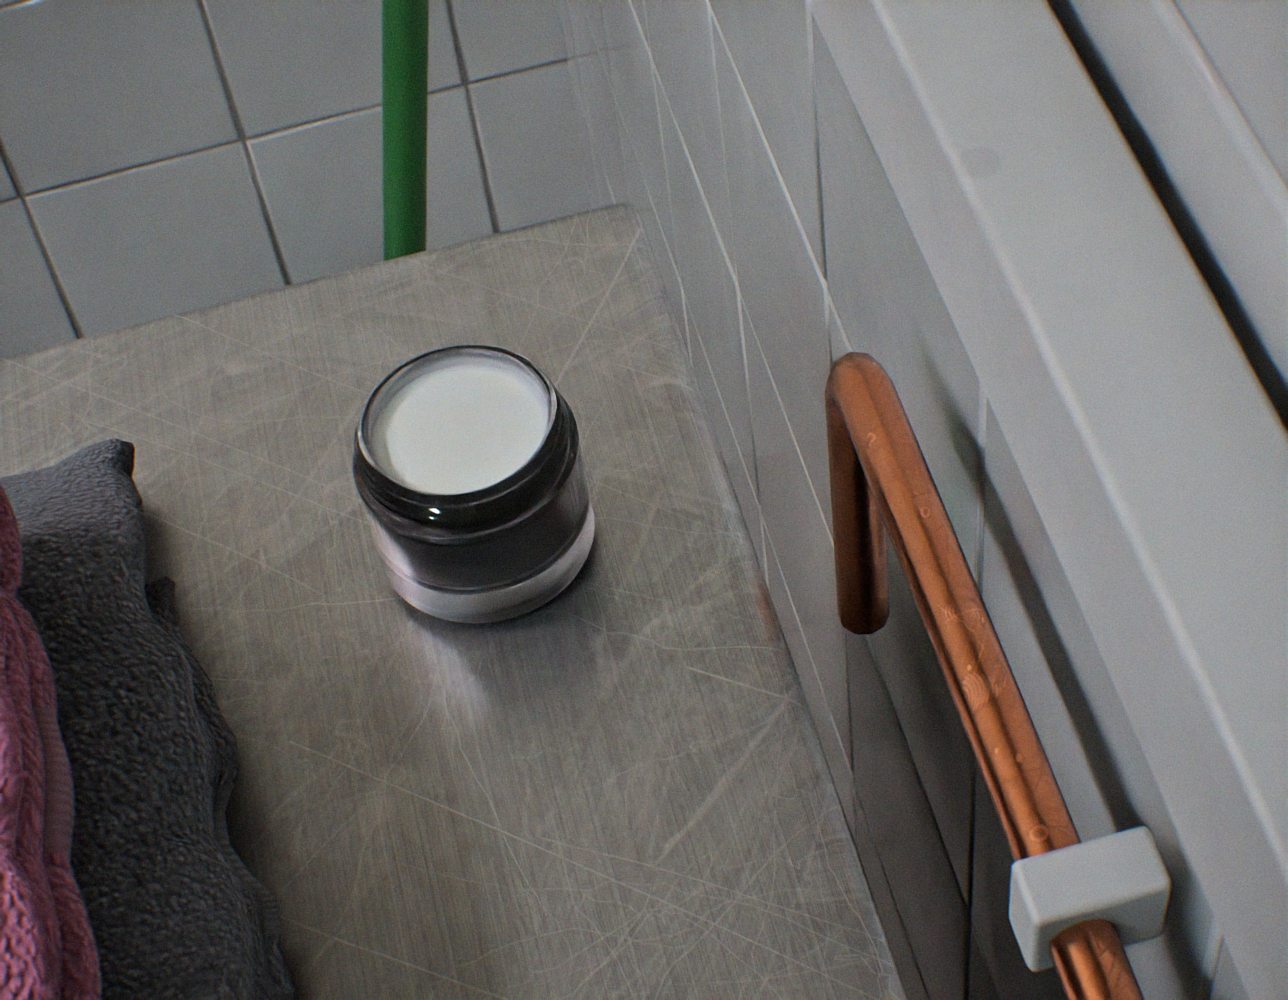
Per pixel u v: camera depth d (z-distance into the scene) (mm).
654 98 1084
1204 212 366
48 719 510
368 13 1456
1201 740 315
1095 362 347
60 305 1585
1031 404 364
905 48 395
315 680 609
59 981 460
